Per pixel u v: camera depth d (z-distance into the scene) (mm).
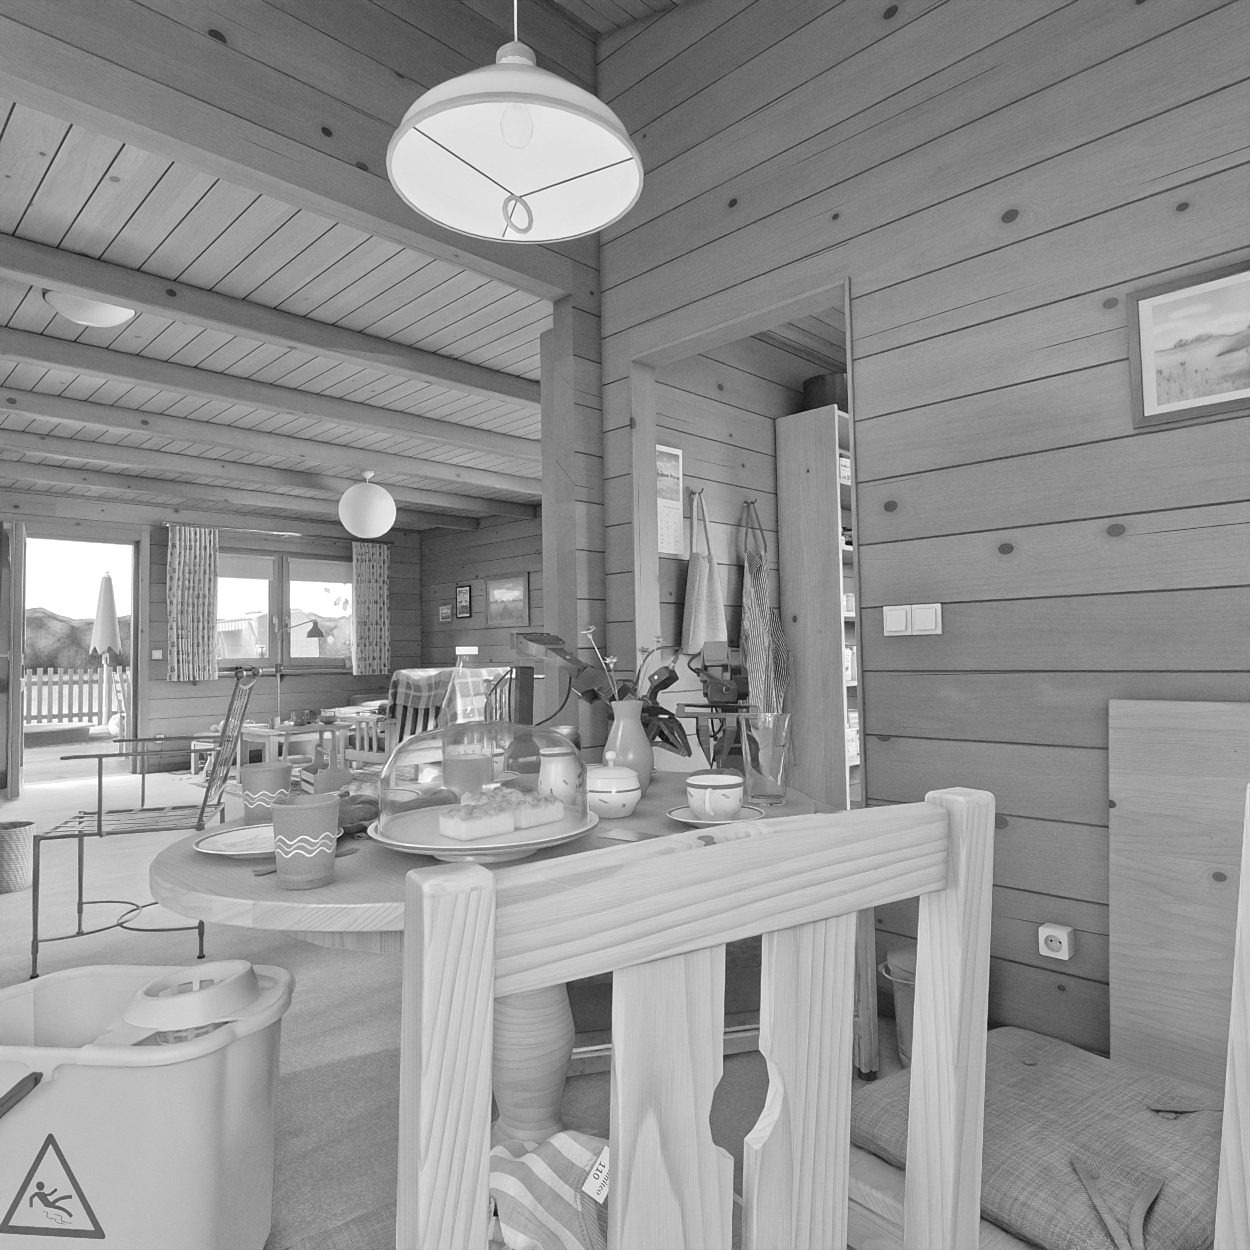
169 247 2917
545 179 1570
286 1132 1729
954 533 2128
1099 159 1909
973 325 2107
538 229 1620
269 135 2225
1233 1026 603
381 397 4634
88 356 3783
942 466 2153
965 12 2136
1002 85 2066
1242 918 600
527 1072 1277
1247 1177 595
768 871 483
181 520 7697
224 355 3955
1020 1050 1026
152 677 7464
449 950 371
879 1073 1925
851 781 4172
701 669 1488
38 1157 1199
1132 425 1850
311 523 8575
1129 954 1740
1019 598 2014
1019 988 1992
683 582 3334
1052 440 1967
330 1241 718
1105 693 1877
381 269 3112
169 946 2877
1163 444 1808
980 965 568
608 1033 1823
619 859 432
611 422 3024
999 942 2027
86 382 4298
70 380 4263
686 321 2780
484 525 8621
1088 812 1896
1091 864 1889
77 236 2831
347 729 6226
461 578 8894
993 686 2050
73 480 6163
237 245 2912
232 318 3313
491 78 1222
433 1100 370
